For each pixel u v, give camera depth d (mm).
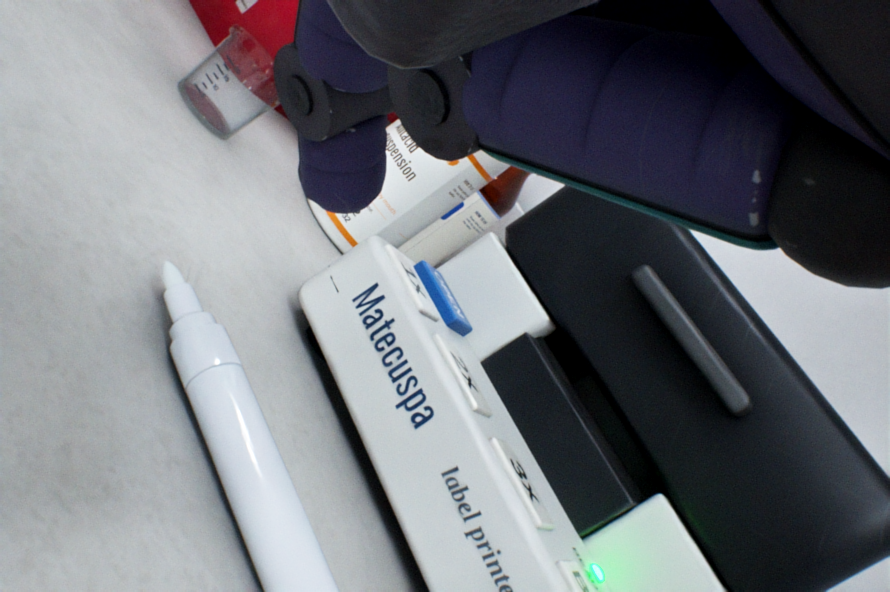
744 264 516
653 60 53
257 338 261
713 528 260
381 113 102
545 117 58
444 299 301
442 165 391
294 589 174
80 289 193
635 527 270
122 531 156
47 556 137
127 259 221
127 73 308
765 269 511
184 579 162
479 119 63
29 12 265
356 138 101
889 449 462
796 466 256
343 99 95
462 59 62
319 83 94
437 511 244
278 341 273
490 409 266
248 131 400
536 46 59
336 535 226
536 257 317
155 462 177
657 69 52
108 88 283
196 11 456
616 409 288
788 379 265
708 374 264
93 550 146
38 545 136
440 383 257
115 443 170
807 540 248
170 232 254
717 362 264
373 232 403
